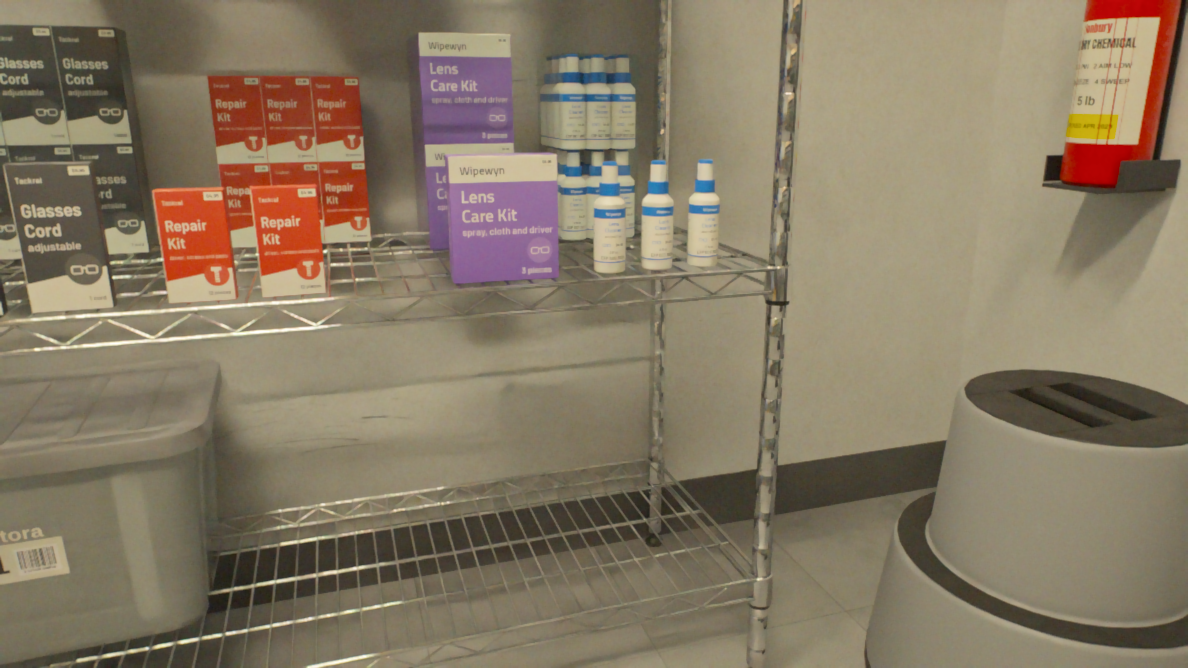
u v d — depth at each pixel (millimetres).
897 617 1025
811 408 1493
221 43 1047
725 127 1296
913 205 1447
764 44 1280
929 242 1479
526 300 1267
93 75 942
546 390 1318
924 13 1354
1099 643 856
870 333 1490
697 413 1419
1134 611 883
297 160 1034
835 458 1536
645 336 1348
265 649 1155
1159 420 919
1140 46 1077
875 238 1440
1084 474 863
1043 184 1205
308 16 1071
